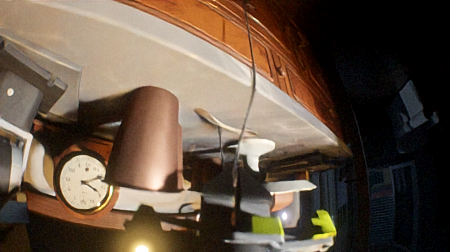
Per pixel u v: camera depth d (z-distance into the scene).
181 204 0.568
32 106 0.102
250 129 0.275
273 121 0.241
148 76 0.143
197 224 0.107
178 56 0.121
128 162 0.114
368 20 0.675
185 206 0.575
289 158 0.551
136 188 0.105
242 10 0.301
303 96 0.347
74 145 0.283
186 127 0.272
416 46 0.629
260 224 0.088
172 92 0.171
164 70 0.136
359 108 1.859
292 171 0.571
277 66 0.308
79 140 0.296
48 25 0.060
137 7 0.128
